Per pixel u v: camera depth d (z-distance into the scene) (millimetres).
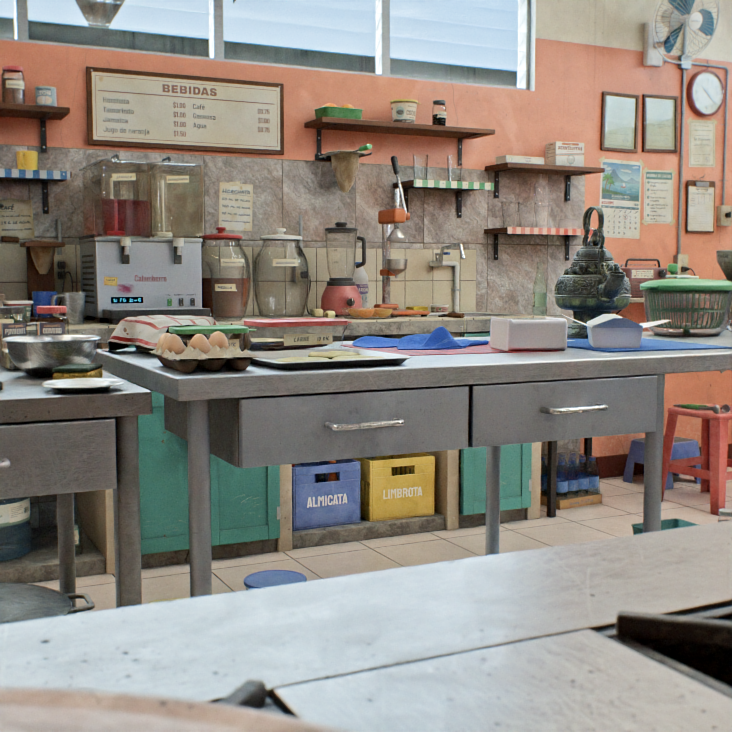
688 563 777
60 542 2332
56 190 3988
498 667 573
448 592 708
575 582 731
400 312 4212
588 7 5032
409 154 4661
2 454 1589
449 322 4110
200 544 1781
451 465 4212
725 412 4571
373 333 3962
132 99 4068
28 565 3522
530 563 780
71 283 4027
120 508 1712
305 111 4420
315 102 4437
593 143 5114
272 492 3836
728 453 5702
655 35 4984
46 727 343
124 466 1702
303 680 554
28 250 3825
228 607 676
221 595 701
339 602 686
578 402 2087
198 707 360
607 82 5121
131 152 4104
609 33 5101
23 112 3771
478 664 577
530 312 5030
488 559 790
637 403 2157
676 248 5411
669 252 5392
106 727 348
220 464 3743
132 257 3739
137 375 1971
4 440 1588
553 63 4968
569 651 597
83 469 1646
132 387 1748
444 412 1947
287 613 664
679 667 577
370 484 4120
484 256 4885
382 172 4608
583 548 823
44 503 4068
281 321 2209
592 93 5086
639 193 5268
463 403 1964
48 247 3756
